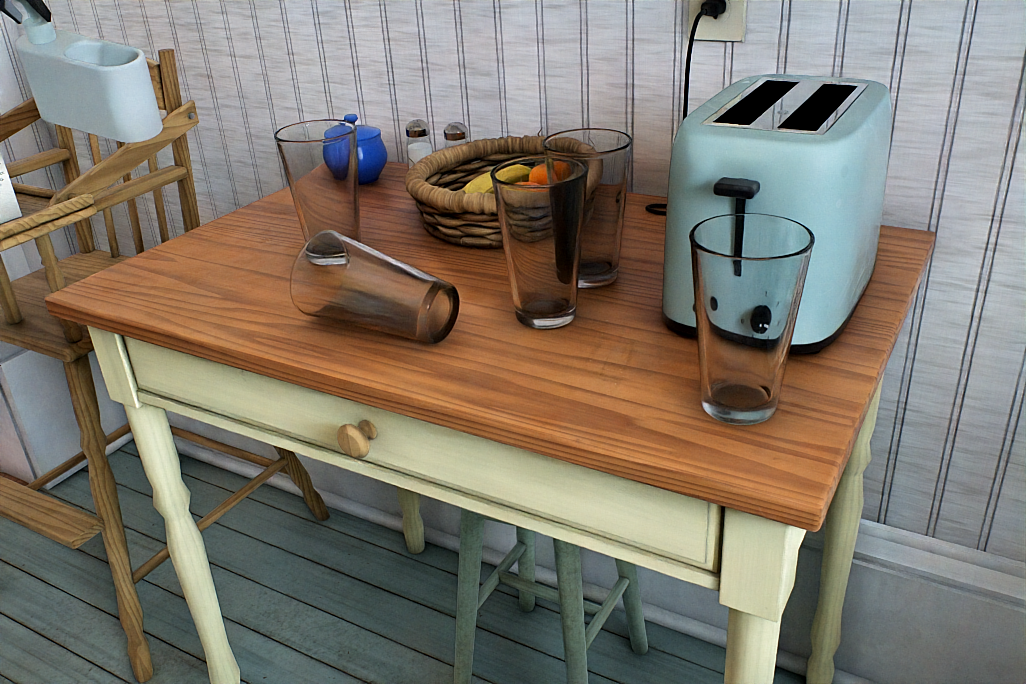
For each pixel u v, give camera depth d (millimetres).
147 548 1767
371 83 1369
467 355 835
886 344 813
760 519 680
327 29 1365
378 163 1273
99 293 1005
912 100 1008
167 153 1673
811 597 1361
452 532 1718
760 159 733
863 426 1123
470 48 1257
